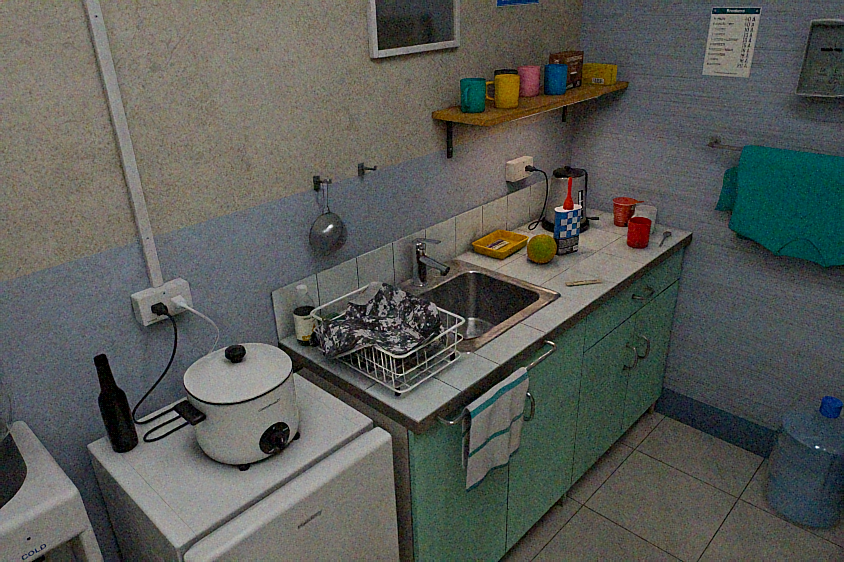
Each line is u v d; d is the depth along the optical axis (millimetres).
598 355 2092
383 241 1952
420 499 1539
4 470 1080
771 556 2071
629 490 2356
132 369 1461
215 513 1192
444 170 2070
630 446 2574
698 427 2648
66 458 1404
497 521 1884
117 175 1315
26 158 1186
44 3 1139
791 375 2307
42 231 1241
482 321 2146
